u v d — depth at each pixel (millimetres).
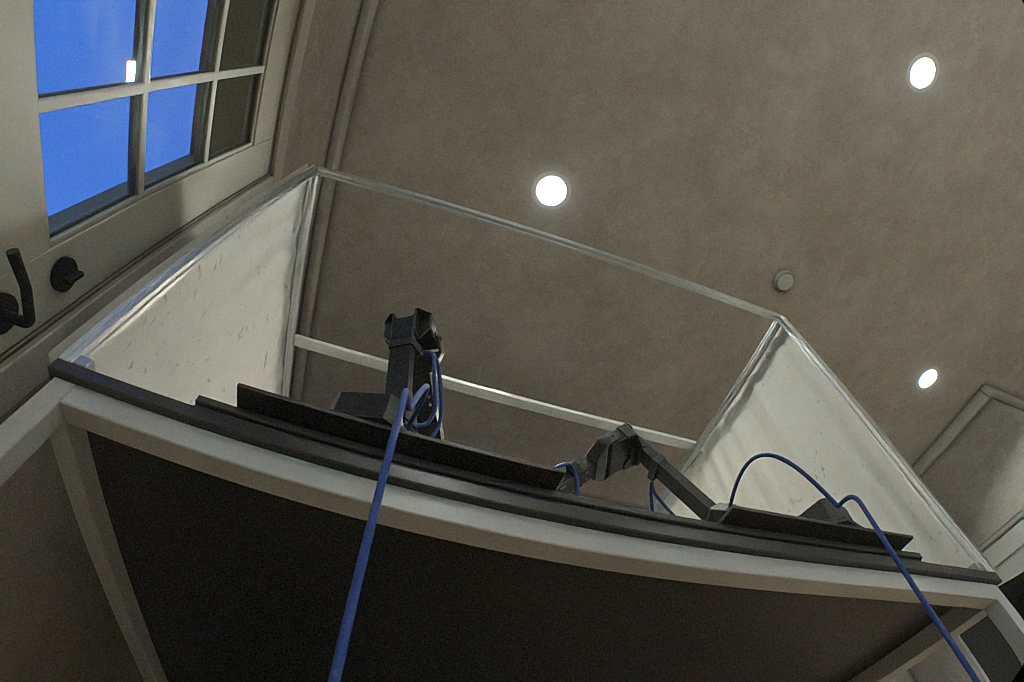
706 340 2657
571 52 1970
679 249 2403
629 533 557
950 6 1748
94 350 521
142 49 741
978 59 1846
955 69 1877
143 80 769
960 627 673
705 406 2883
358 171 2241
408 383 847
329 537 573
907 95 1956
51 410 432
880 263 2393
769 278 2464
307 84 1588
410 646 710
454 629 676
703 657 732
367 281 2520
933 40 1825
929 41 1829
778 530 636
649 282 2495
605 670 747
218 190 1223
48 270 669
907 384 2796
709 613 656
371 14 1834
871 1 1770
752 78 1982
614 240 2390
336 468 512
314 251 2351
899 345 2650
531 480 583
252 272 1103
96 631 1012
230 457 476
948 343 2636
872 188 2194
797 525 632
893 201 2219
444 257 2451
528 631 675
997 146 2037
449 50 1975
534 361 2741
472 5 1880
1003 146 2034
